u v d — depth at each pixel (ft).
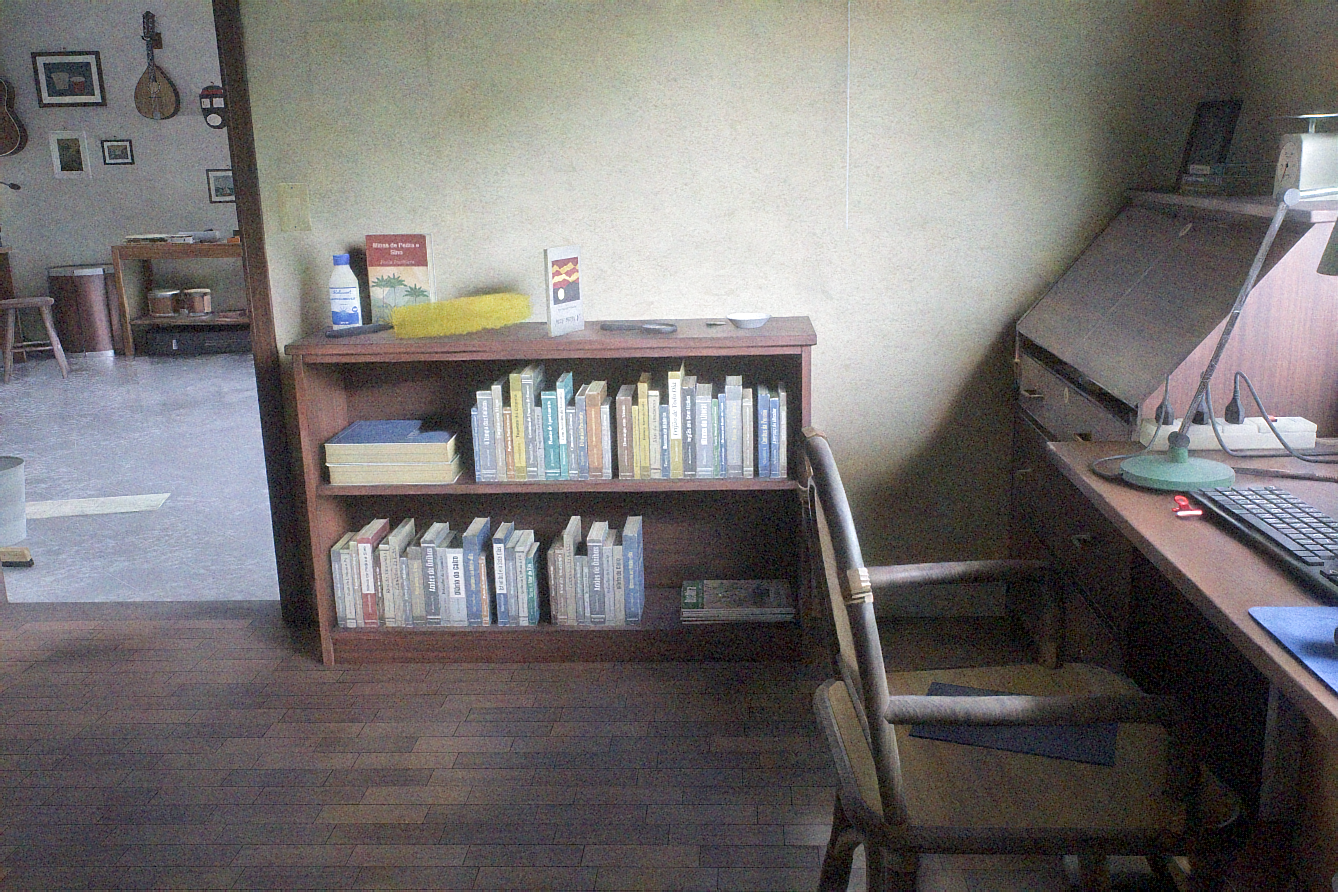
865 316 10.128
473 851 7.321
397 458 9.631
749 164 9.883
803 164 9.860
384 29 9.784
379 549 9.878
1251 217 7.270
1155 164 9.718
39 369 24.759
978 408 10.263
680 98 9.788
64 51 26.137
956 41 9.575
